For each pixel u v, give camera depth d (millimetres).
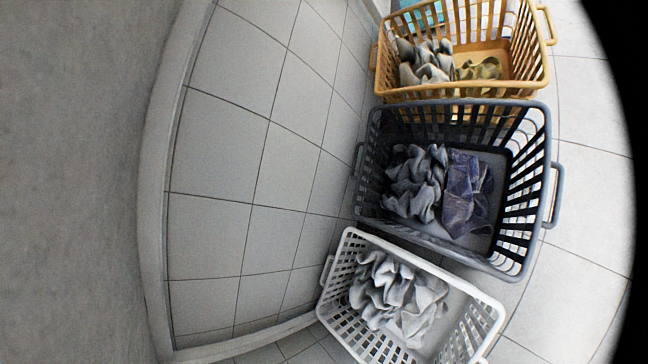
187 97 237
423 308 370
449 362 231
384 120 610
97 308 83
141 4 60
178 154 261
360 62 453
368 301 531
